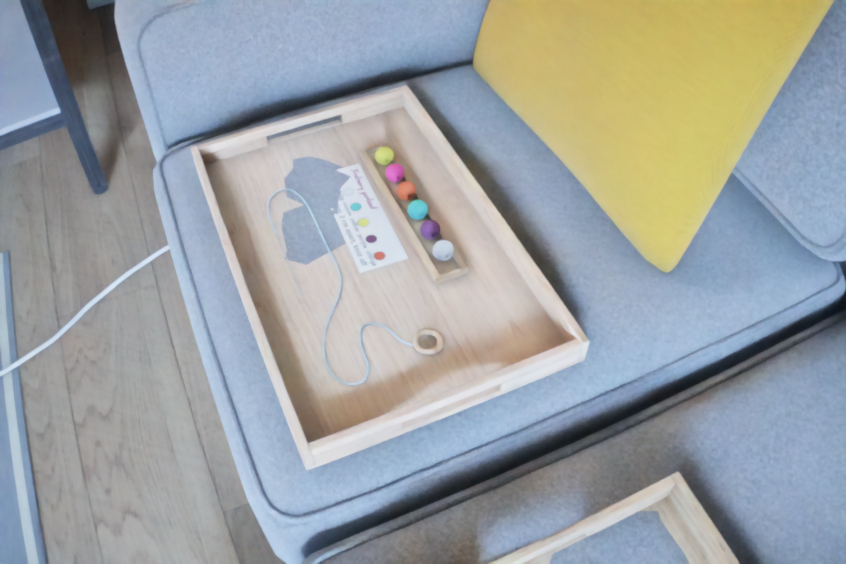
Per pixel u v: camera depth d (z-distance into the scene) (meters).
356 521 0.605
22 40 1.431
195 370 1.186
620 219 0.731
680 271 0.740
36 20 1.141
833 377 0.654
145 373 1.180
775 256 0.752
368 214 0.774
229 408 0.654
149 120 0.895
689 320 0.706
